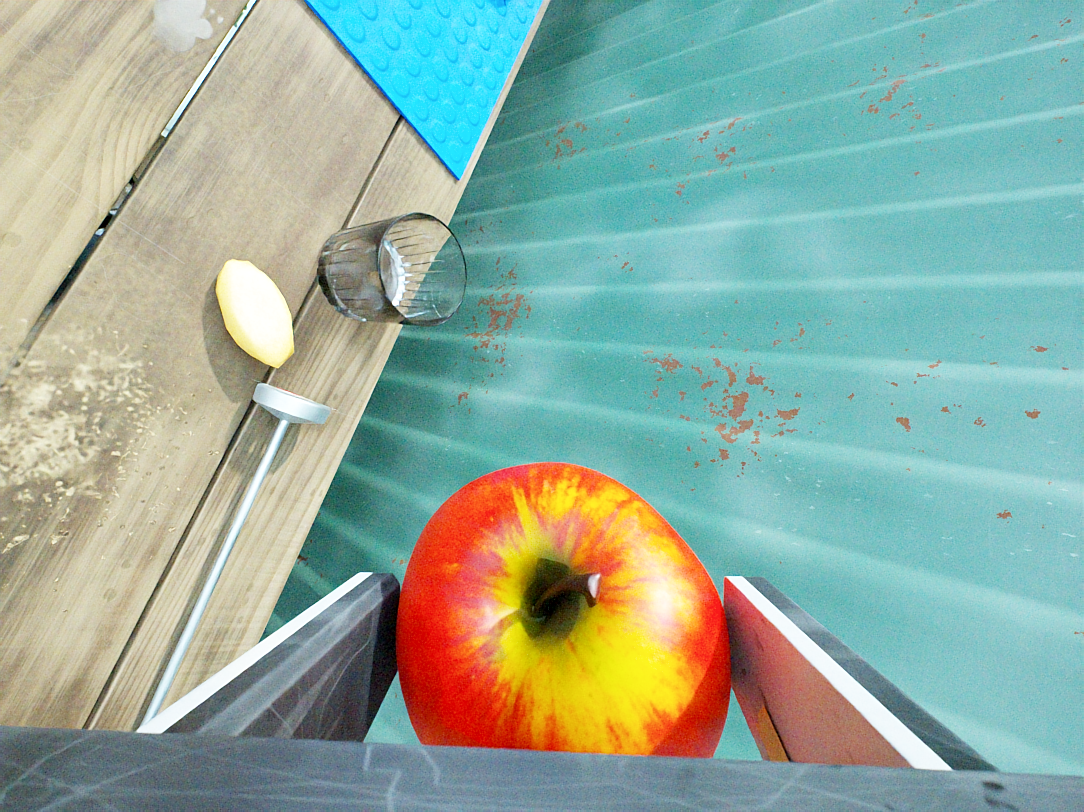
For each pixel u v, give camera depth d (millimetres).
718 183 492
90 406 270
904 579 289
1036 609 256
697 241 478
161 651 317
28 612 262
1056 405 283
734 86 535
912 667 279
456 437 567
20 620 260
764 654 70
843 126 446
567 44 785
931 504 298
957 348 329
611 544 75
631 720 61
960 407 310
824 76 479
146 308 284
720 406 409
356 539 585
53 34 239
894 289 354
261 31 311
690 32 624
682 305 459
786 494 351
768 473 359
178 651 309
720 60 572
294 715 57
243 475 343
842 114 446
